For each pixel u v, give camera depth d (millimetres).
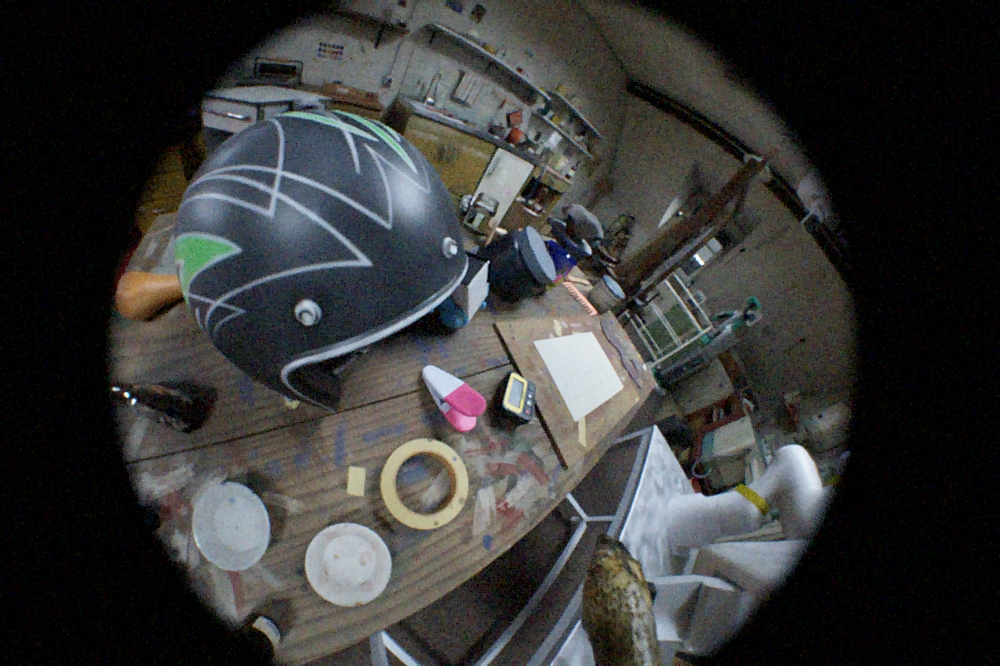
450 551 214
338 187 84
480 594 689
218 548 97
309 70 766
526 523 271
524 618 588
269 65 547
